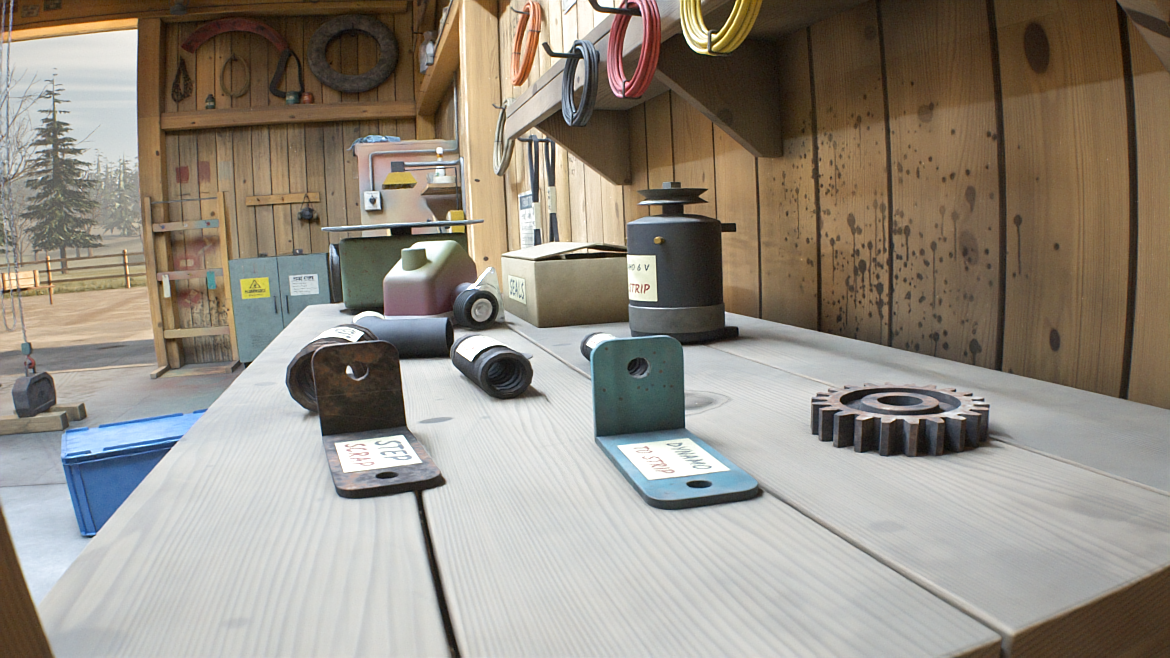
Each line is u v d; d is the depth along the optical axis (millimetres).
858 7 740
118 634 208
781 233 962
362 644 214
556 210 1963
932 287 697
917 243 711
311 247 5592
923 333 716
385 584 258
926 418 387
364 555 283
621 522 316
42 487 2460
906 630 211
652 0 661
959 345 668
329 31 5181
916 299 722
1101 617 217
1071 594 218
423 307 969
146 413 3737
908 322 738
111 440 2166
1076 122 506
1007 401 487
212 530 304
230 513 326
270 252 5475
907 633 209
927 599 229
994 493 319
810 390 555
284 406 554
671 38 863
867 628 215
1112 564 235
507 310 1185
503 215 2857
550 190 1950
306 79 5348
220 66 5120
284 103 5328
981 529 281
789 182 928
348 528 312
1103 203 495
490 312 985
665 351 436
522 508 336
